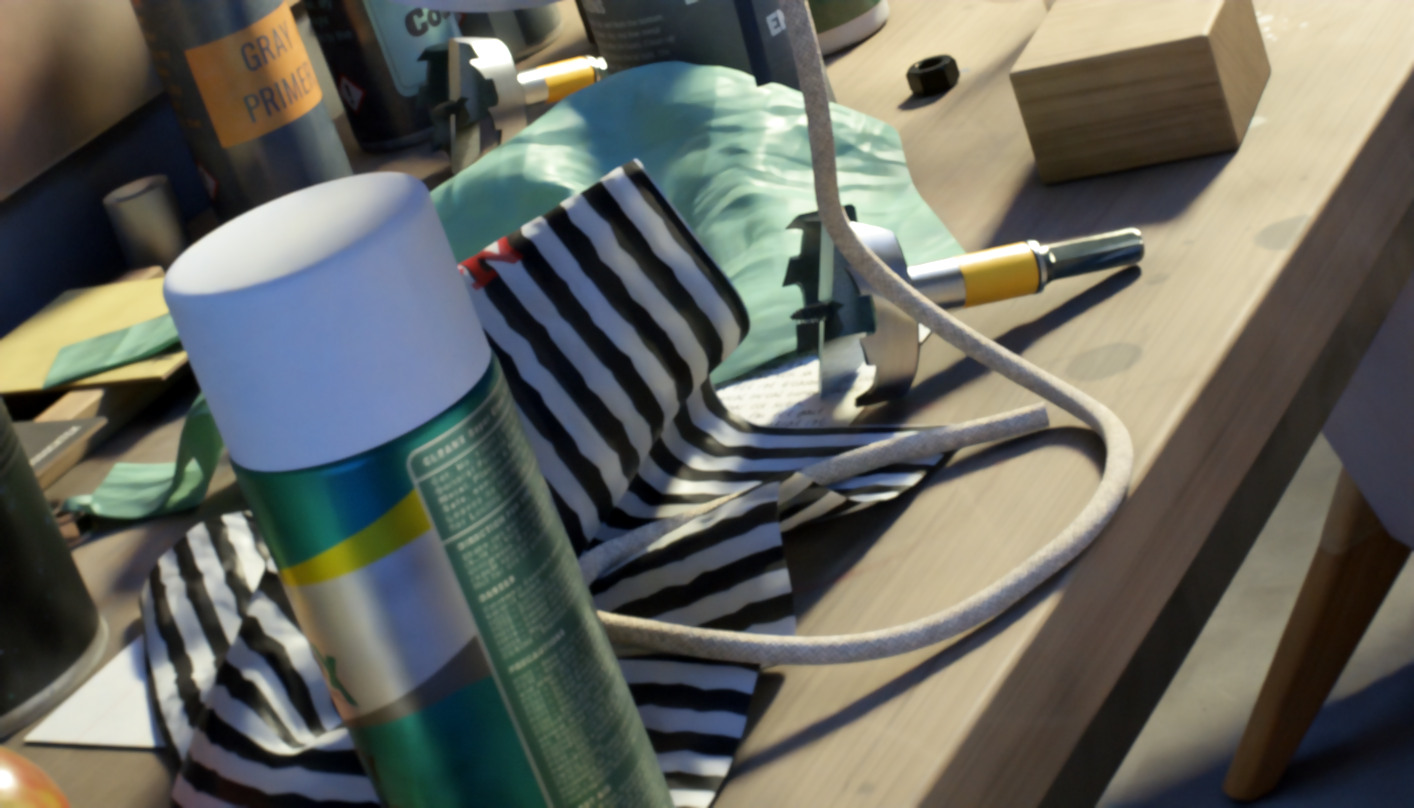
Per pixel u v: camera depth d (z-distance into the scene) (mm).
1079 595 732
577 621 600
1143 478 772
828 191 790
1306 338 882
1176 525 787
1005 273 883
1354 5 1073
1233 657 2387
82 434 1030
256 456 573
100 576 948
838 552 787
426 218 576
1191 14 982
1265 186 933
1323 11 1079
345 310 559
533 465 597
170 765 794
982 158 1052
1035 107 990
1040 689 709
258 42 1239
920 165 1067
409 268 567
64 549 883
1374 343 1834
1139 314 871
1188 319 855
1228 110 967
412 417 568
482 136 1304
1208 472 809
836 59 1232
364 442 566
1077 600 731
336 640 585
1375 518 2156
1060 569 734
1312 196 912
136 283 1192
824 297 868
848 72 1209
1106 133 985
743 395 912
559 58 1389
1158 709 2350
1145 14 999
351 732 602
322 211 588
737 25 1094
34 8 1270
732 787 684
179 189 1350
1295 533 2552
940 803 661
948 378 874
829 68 1223
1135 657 832
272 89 1244
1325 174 926
